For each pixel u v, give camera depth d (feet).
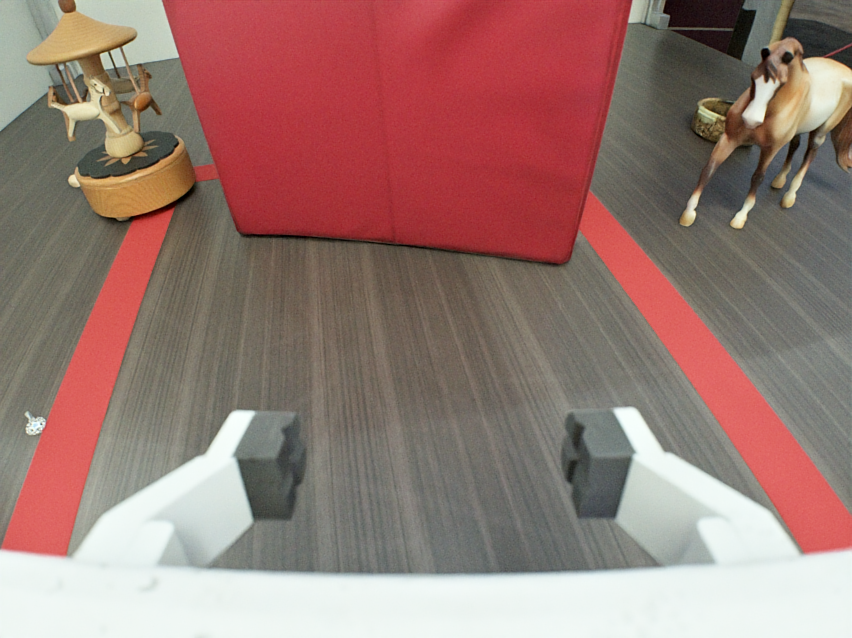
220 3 0.806
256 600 0.173
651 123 1.726
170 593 0.175
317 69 0.874
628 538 0.649
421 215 1.079
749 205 1.180
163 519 0.249
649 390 0.836
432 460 0.753
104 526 0.232
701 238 1.174
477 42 0.791
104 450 0.775
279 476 0.297
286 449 0.311
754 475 0.705
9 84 2.076
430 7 0.762
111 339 0.969
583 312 0.988
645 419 0.793
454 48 0.805
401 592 0.178
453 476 0.732
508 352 0.914
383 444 0.776
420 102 0.889
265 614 0.167
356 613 0.168
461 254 1.146
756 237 1.175
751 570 0.177
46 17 2.302
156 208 1.299
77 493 0.715
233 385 0.874
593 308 0.996
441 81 0.852
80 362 0.923
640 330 0.945
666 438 0.764
